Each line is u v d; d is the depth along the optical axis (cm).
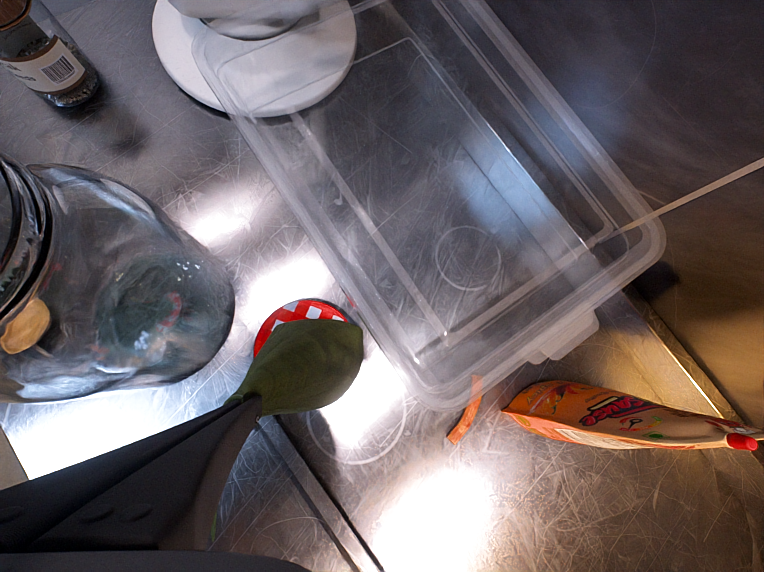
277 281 39.7
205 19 38.5
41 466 33.6
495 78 38.2
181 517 6.4
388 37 46.2
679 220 30.4
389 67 47.4
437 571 35.3
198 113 43.0
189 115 42.8
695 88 24.5
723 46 22.2
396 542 35.5
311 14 42.0
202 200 40.8
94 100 41.9
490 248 43.4
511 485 37.8
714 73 23.2
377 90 46.5
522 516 37.3
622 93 28.5
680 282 33.5
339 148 44.1
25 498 6.7
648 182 30.8
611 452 39.7
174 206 40.2
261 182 42.0
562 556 36.9
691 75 24.3
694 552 38.4
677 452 40.6
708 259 30.2
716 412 35.9
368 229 42.2
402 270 41.6
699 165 26.8
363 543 35.1
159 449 9.6
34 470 33.4
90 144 40.7
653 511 38.9
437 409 38.7
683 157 27.4
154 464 8.4
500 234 44.0
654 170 29.8
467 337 40.7
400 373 39.0
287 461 34.0
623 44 26.6
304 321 28.6
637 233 34.4
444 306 41.2
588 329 42.6
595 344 42.3
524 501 37.6
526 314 42.1
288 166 42.8
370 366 38.8
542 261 43.8
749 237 26.7
